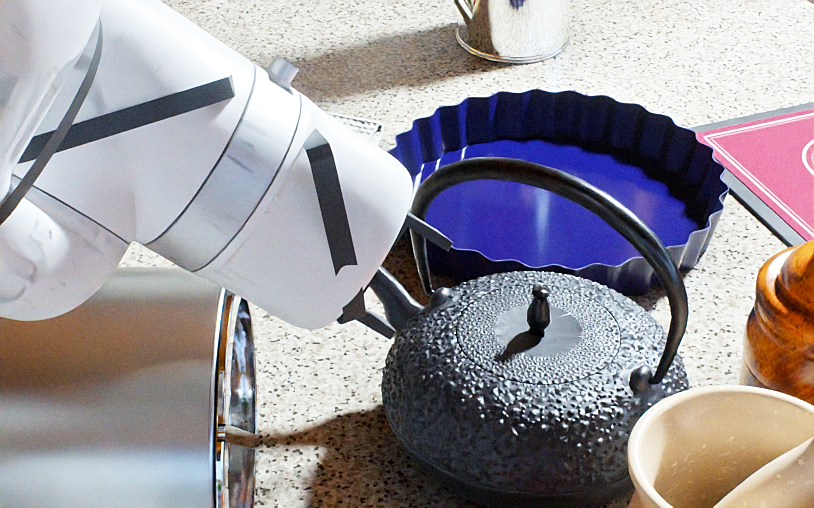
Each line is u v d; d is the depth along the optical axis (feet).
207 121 1.724
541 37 4.186
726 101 4.047
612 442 2.635
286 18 4.428
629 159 3.784
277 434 2.940
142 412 2.239
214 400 2.248
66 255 1.653
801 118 3.947
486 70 4.177
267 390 3.048
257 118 1.759
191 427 2.235
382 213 1.858
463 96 4.054
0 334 2.292
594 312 2.838
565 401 2.643
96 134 1.673
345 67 4.182
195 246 1.779
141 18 1.706
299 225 1.818
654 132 3.765
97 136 1.674
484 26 4.180
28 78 1.432
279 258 1.829
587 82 4.126
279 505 2.781
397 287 2.937
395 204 1.871
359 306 1.893
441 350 2.752
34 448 2.227
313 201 1.819
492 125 3.842
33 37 1.414
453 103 4.023
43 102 1.476
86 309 2.331
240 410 2.740
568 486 2.628
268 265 1.832
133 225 1.758
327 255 1.839
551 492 2.631
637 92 4.083
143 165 1.711
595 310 2.840
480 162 2.660
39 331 2.297
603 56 4.252
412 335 2.823
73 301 1.735
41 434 2.230
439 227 3.525
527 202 3.617
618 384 2.682
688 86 4.113
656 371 2.668
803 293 2.735
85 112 1.672
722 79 4.148
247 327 2.665
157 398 2.246
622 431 2.644
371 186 1.854
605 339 2.771
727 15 4.475
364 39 4.323
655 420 2.396
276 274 1.840
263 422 2.969
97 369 2.261
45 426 2.232
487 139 3.848
